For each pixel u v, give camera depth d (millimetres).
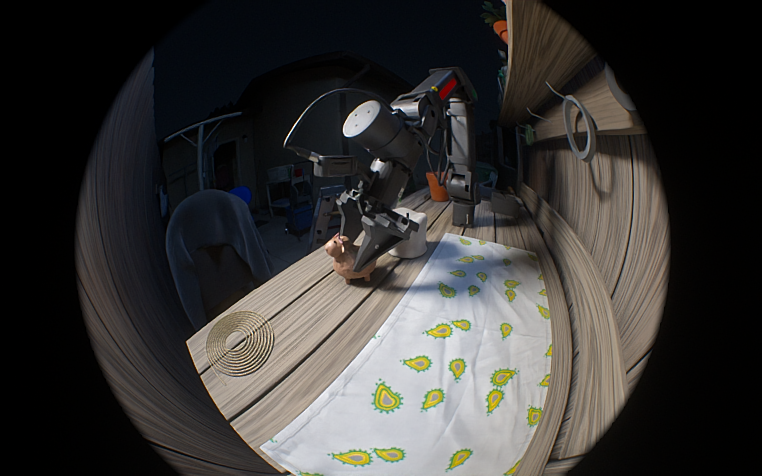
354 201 314
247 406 110
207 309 628
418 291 284
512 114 488
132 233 152
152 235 500
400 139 223
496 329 196
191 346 153
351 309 261
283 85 2677
